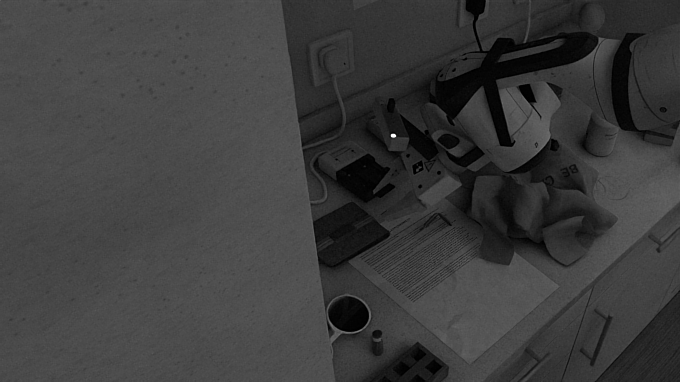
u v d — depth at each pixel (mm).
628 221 1277
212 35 353
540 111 963
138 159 359
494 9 1453
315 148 1207
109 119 334
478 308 1064
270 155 433
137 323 424
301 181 470
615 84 780
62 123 317
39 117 307
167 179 381
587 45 799
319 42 1109
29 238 336
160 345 451
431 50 1362
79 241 359
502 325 1054
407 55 1312
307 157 1188
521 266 1141
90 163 339
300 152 453
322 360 633
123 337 422
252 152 420
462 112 891
